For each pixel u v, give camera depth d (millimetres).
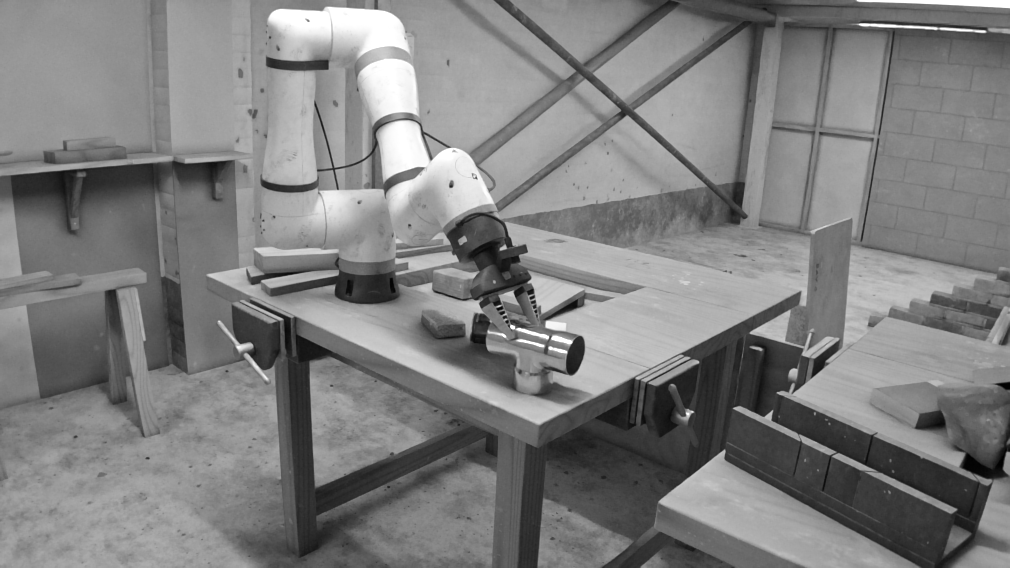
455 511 2341
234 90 3075
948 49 6052
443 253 2183
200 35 2888
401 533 2208
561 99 5077
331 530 2196
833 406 1262
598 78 5349
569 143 5263
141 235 3063
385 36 1464
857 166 6874
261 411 2929
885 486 850
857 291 5266
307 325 1549
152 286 3154
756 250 6418
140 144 2964
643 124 5471
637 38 5618
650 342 1535
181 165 2967
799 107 7141
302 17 1411
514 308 1755
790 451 963
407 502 2374
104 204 2908
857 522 888
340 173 3814
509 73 4615
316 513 2093
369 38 1459
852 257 6392
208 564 1989
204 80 2951
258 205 3488
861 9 6266
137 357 2618
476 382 1289
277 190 1521
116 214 2957
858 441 991
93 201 2869
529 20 4248
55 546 1984
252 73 3295
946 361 1509
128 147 2928
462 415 1481
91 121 2785
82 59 2697
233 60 3038
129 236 3022
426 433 2843
